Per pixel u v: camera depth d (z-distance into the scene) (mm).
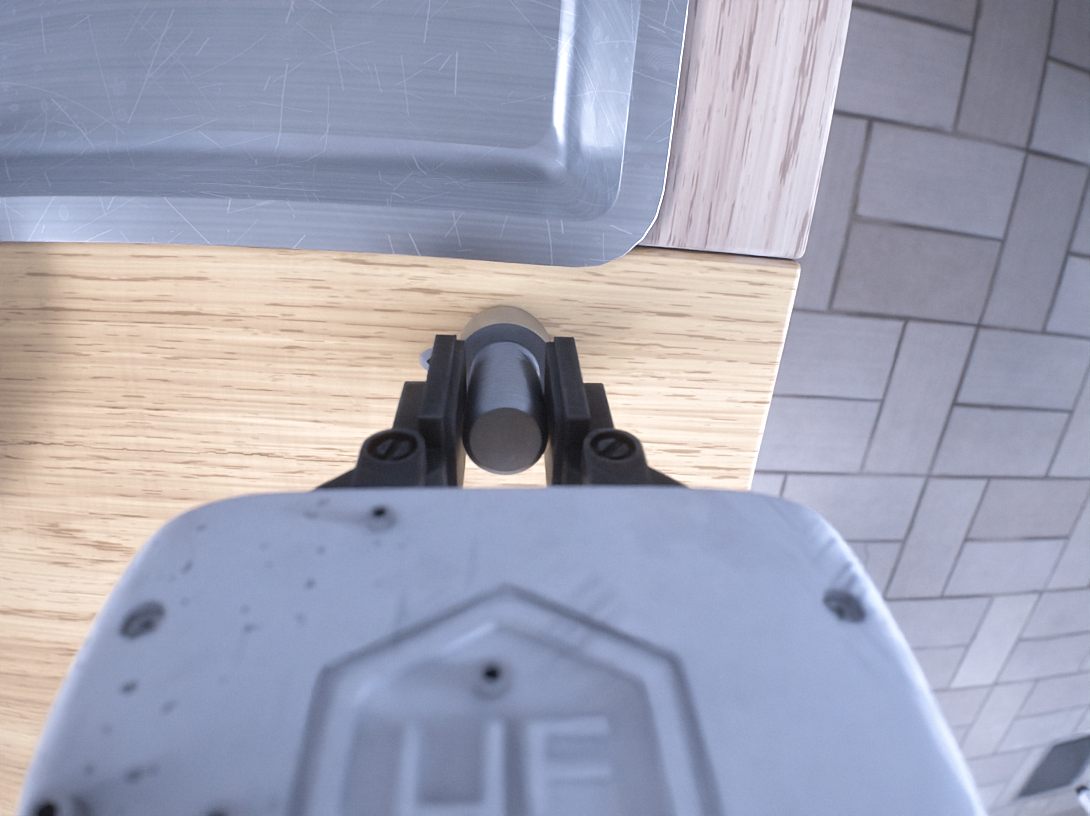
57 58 172
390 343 190
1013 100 726
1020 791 1402
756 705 60
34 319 174
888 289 814
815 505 944
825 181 748
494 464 138
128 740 52
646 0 156
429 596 68
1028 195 779
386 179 185
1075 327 869
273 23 178
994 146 748
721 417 213
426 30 184
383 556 73
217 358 186
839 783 54
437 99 193
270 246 171
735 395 210
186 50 178
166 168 177
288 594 68
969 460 944
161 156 184
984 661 1153
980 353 868
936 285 819
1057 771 1394
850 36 681
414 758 53
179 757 51
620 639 67
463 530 78
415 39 185
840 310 821
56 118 179
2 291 169
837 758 56
